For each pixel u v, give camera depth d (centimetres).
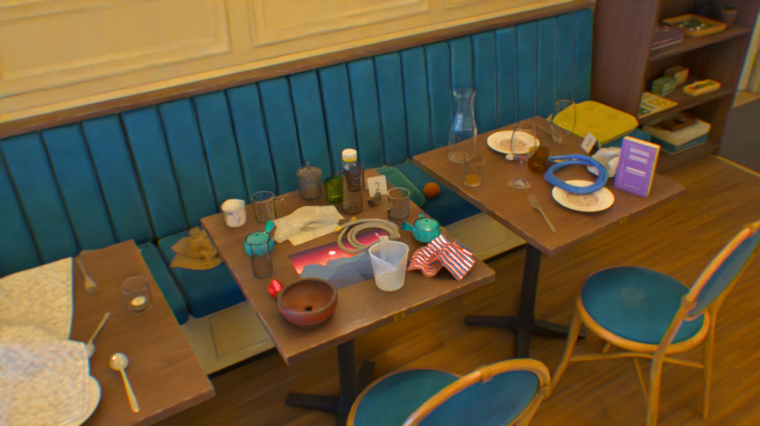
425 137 290.7
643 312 202.4
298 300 168.2
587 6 316.3
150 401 143.3
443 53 281.0
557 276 295.1
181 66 234.4
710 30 336.5
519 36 300.1
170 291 217.6
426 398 175.2
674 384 240.4
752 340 258.7
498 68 299.9
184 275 224.8
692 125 379.0
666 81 356.1
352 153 195.9
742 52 354.8
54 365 148.0
